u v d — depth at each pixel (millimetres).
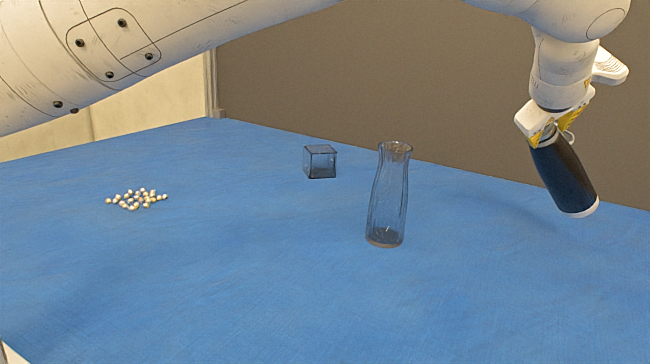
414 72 1260
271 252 766
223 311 607
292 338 565
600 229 945
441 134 1276
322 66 1414
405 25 1232
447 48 1191
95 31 265
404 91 1294
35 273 663
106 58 277
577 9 396
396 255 783
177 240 784
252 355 532
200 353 530
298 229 855
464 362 544
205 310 606
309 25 1392
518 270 761
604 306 676
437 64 1219
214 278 680
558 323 629
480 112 1198
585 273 766
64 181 1007
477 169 1252
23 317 570
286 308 622
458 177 1212
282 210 933
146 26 269
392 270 735
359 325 597
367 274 719
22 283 638
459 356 553
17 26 262
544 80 534
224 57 1620
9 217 826
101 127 2681
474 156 1245
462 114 1226
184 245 769
